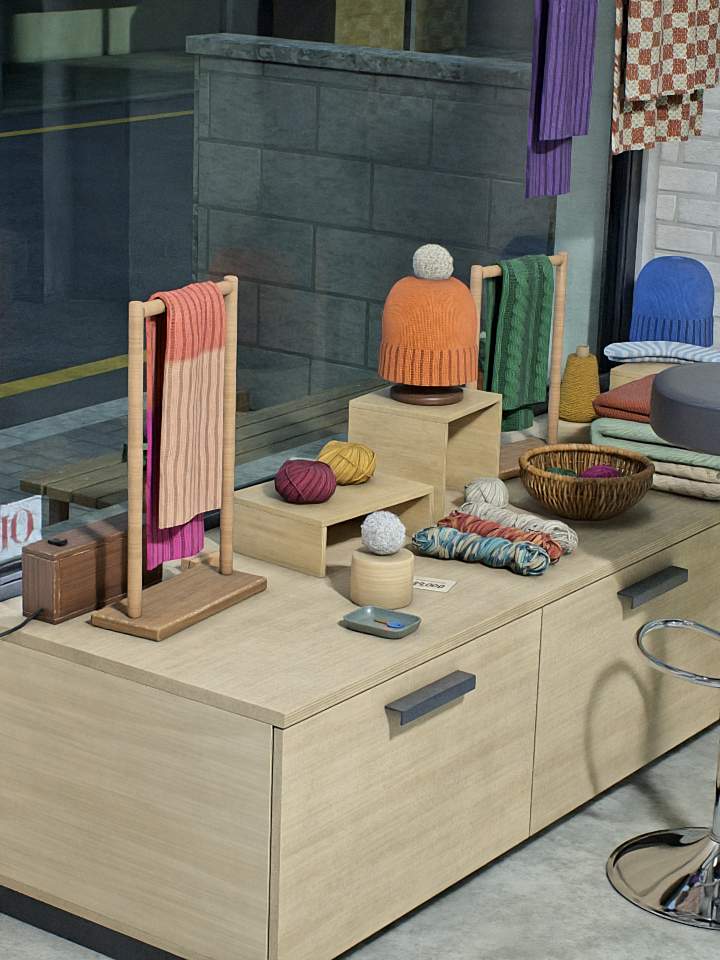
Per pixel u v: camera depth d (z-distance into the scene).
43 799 3.513
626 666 4.025
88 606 3.553
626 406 4.306
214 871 3.325
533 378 4.424
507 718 3.708
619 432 4.303
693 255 5.066
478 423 4.223
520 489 4.307
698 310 4.877
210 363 3.508
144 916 3.433
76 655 3.403
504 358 4.338
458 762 3.605
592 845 3.961
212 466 3.557
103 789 3.429
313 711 3.236
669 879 3.782
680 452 4.261
